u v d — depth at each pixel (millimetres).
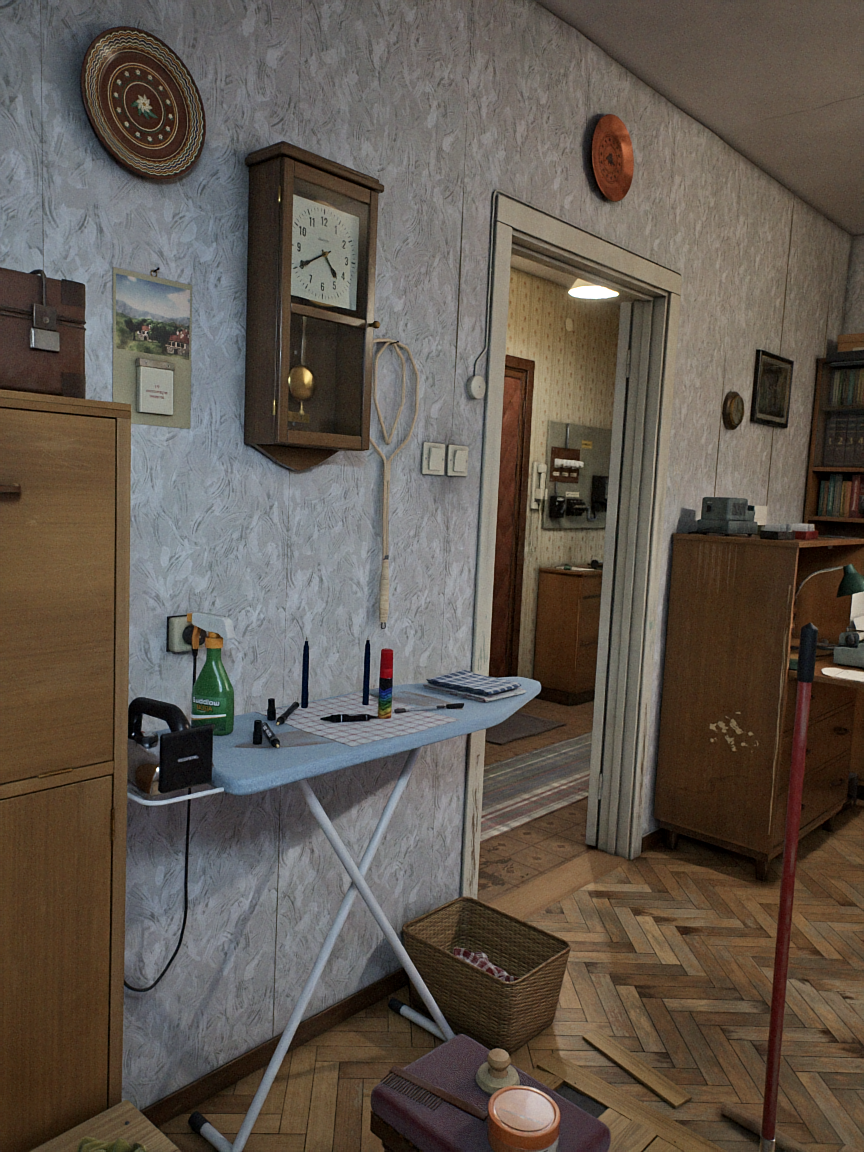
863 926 2801
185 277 1661
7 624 1079
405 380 2120
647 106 2792
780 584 2956
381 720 1784
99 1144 1150
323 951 1841
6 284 1075
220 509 1770
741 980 2450
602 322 5864
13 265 1433
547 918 2747
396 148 2023
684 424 3201
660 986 2400
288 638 1933
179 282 1651
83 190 1505
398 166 2033
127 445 1170
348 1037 2119
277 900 1986
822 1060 2122
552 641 5545
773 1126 1549
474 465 2345
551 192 2471
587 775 4149
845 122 3004
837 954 2619
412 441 2160
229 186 1712
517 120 2330
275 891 1981
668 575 3231
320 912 2092
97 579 1159
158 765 1350
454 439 2275
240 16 1694
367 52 1932
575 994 2342
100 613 1167
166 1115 1817
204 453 1729
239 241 1740
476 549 2388
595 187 2628
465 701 1977
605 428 6028
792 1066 2093
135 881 1714
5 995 1127
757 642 3018
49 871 1152
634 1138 1818
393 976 2301
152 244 1606
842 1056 2141
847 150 3239
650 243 2894
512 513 5335
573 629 5434
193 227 1663
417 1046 2097
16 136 1418
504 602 5350
